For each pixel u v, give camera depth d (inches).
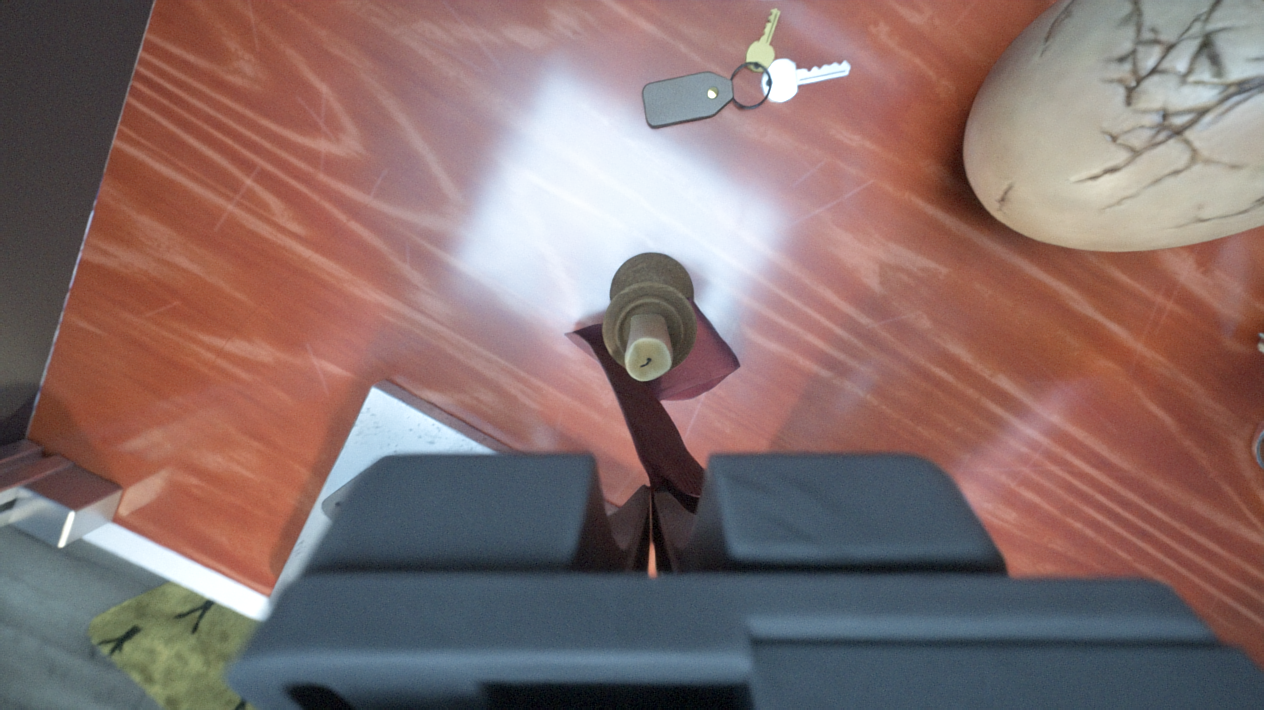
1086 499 14.54
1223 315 13.10
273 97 12.25
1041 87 8.07
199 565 15.93
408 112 12.27
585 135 12.31
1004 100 8.73
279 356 13.95
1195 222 7.85
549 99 12.12
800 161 12.36
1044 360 13.51
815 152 12.30
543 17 11.68
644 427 6.69
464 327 13.63
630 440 14.37
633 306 7.77
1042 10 11.42
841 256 12.92
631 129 12.26
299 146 12.52
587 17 11.66
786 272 13.06
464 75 12.03
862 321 13.35
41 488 13.86
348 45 11.92
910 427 14.09
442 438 13.74
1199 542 14.82
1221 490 14.37
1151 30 6.97
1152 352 13.39
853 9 11.50
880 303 13.21
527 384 14.01
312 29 11.85
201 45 11.99
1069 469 14.31
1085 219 8.48
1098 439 14.06
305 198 12.84
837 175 12.42
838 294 13.18
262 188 12.80
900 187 12.46
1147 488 14.41
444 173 12.61
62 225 12.56
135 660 55.89
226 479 14.98
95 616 55.11
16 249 11.93
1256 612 15.39
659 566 4.43
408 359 13.89
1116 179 7.70
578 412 14.19
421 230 12.99
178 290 13.53
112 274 13.46
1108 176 7.74
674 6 11.56
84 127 11.84
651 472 5.52
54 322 13.69
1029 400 13.81
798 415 14.07
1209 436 13.96
